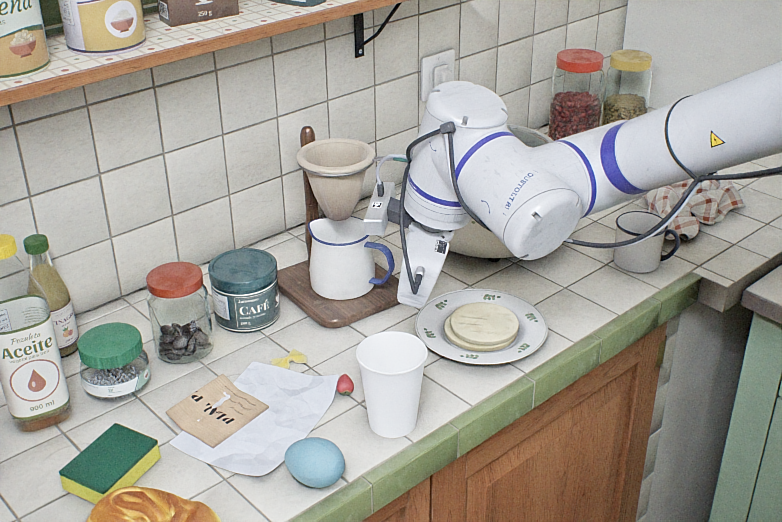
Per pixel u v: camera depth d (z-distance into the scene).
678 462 1.927
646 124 1.066
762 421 1.690
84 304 1.499
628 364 1.560
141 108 1.437
